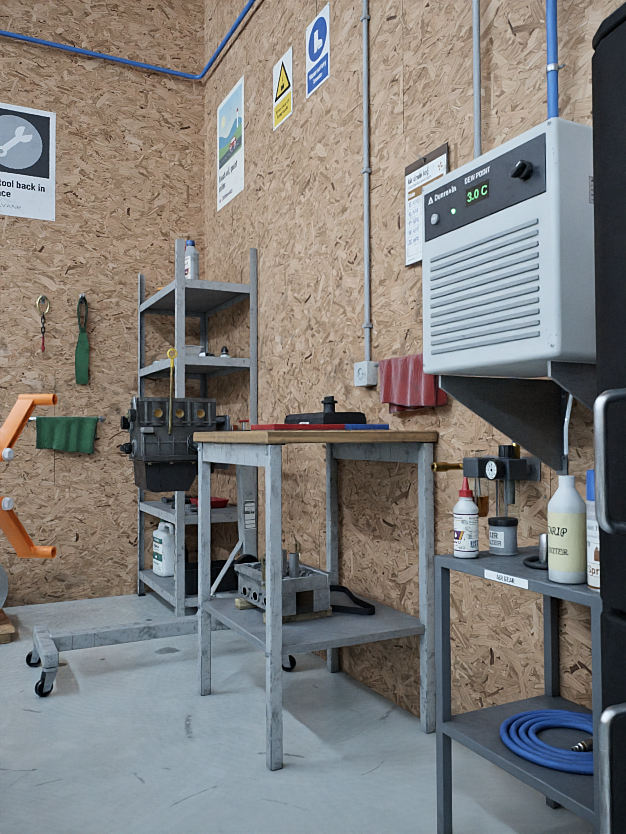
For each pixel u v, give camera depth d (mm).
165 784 1797
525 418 1638
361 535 2535
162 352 4072
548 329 1224
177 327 3258
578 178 1240
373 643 2455
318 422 2330
